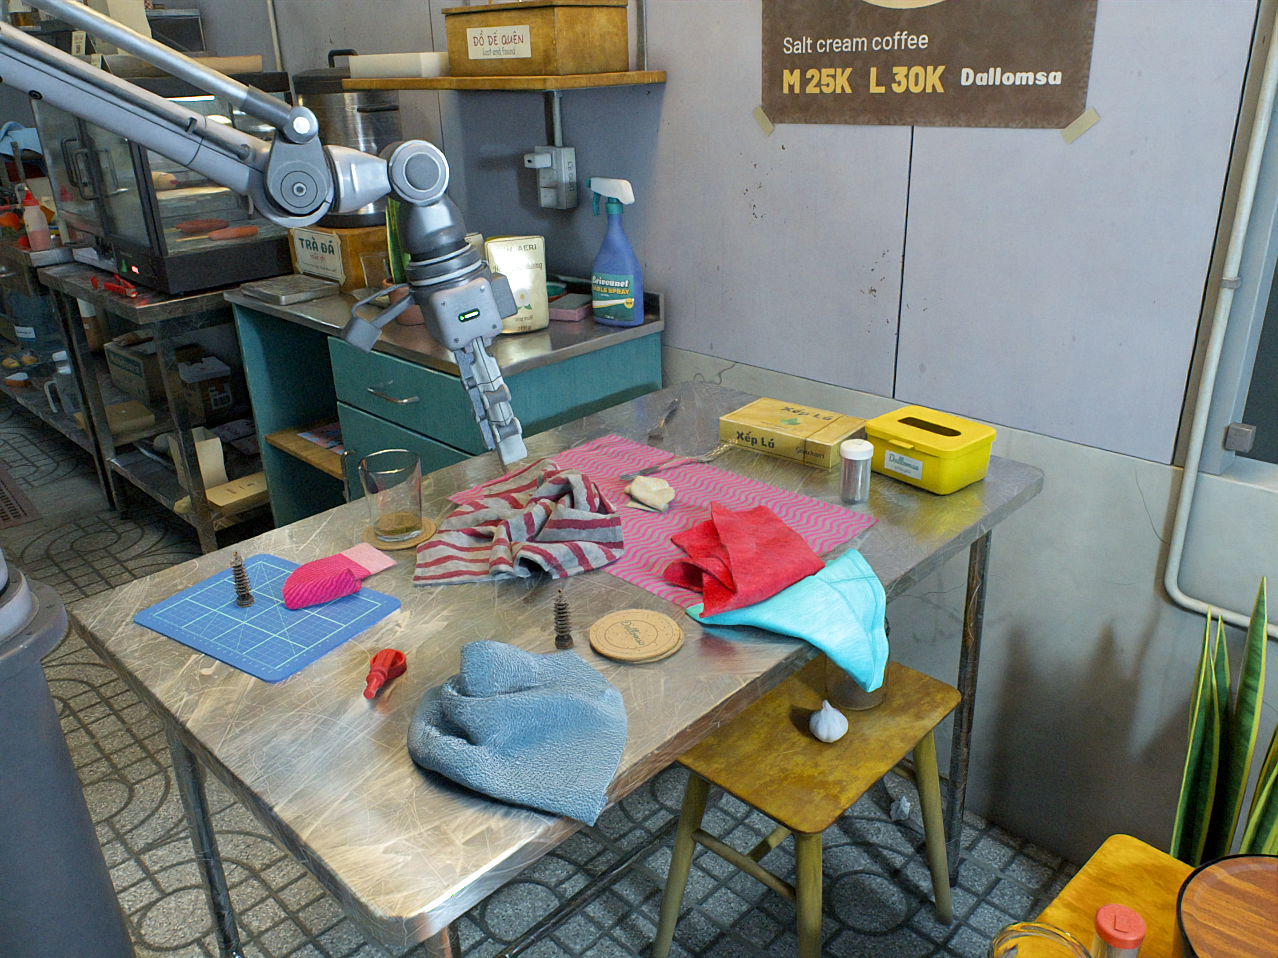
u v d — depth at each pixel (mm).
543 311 1863
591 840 1766
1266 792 1148
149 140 692
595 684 926
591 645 997
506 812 781
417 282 822
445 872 725
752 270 1779
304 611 1069
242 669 971
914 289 1562
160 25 3172
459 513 1242
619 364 1897
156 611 1078
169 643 1023
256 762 845
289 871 1718
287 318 2113
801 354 1758
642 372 1948
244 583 1076
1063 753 1626
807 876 1248
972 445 1285
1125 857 1032
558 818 776
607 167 1955
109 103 671
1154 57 1228
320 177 733
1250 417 2097
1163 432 1359
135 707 2170
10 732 751
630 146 1895
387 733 877
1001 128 1389
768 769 1283
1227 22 1162
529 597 1089
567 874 1695
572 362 1809
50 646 750
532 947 1557
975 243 1468
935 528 1212
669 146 1827
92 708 2171
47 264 2804
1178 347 1312
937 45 1414
